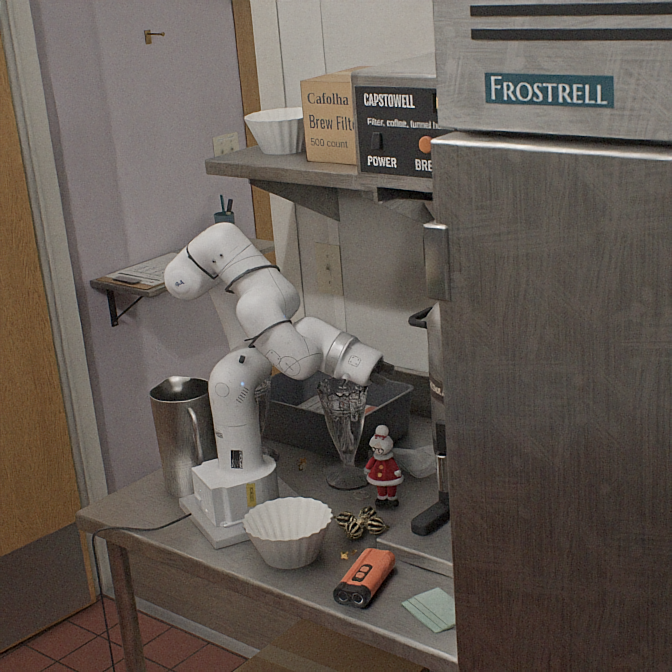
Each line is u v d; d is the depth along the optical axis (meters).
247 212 4.177
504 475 1.409
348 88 2.144
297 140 2.328
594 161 1.206
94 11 3.542
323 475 2.332
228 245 1.995
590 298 1.259
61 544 3.542
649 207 1.184
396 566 1.992
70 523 3.553
